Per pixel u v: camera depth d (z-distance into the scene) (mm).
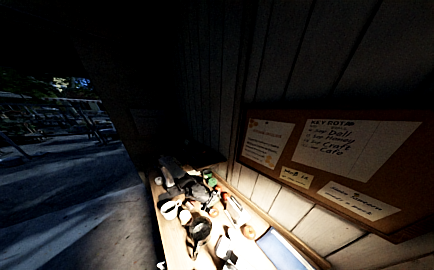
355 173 262
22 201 1394
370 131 227
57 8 638
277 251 426
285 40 302
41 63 746
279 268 388
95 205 1369
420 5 164
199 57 637
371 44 204
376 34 198
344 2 214
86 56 768
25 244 964
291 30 286
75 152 2929
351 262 335
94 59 794
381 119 213
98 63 812
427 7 161
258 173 536
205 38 548
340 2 217
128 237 1043
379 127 217
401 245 247
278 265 393
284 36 301
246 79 434
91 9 704
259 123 432
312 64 274
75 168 2175
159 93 1132
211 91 639
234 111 539
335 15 226
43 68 762
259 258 425
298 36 279
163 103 1195
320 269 401
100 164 2361
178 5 645
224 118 617
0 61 668
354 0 205
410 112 188
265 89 386
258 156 486
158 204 651
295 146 352
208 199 450
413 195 210
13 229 1076
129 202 1430
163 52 1013
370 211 261
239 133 532
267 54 348
